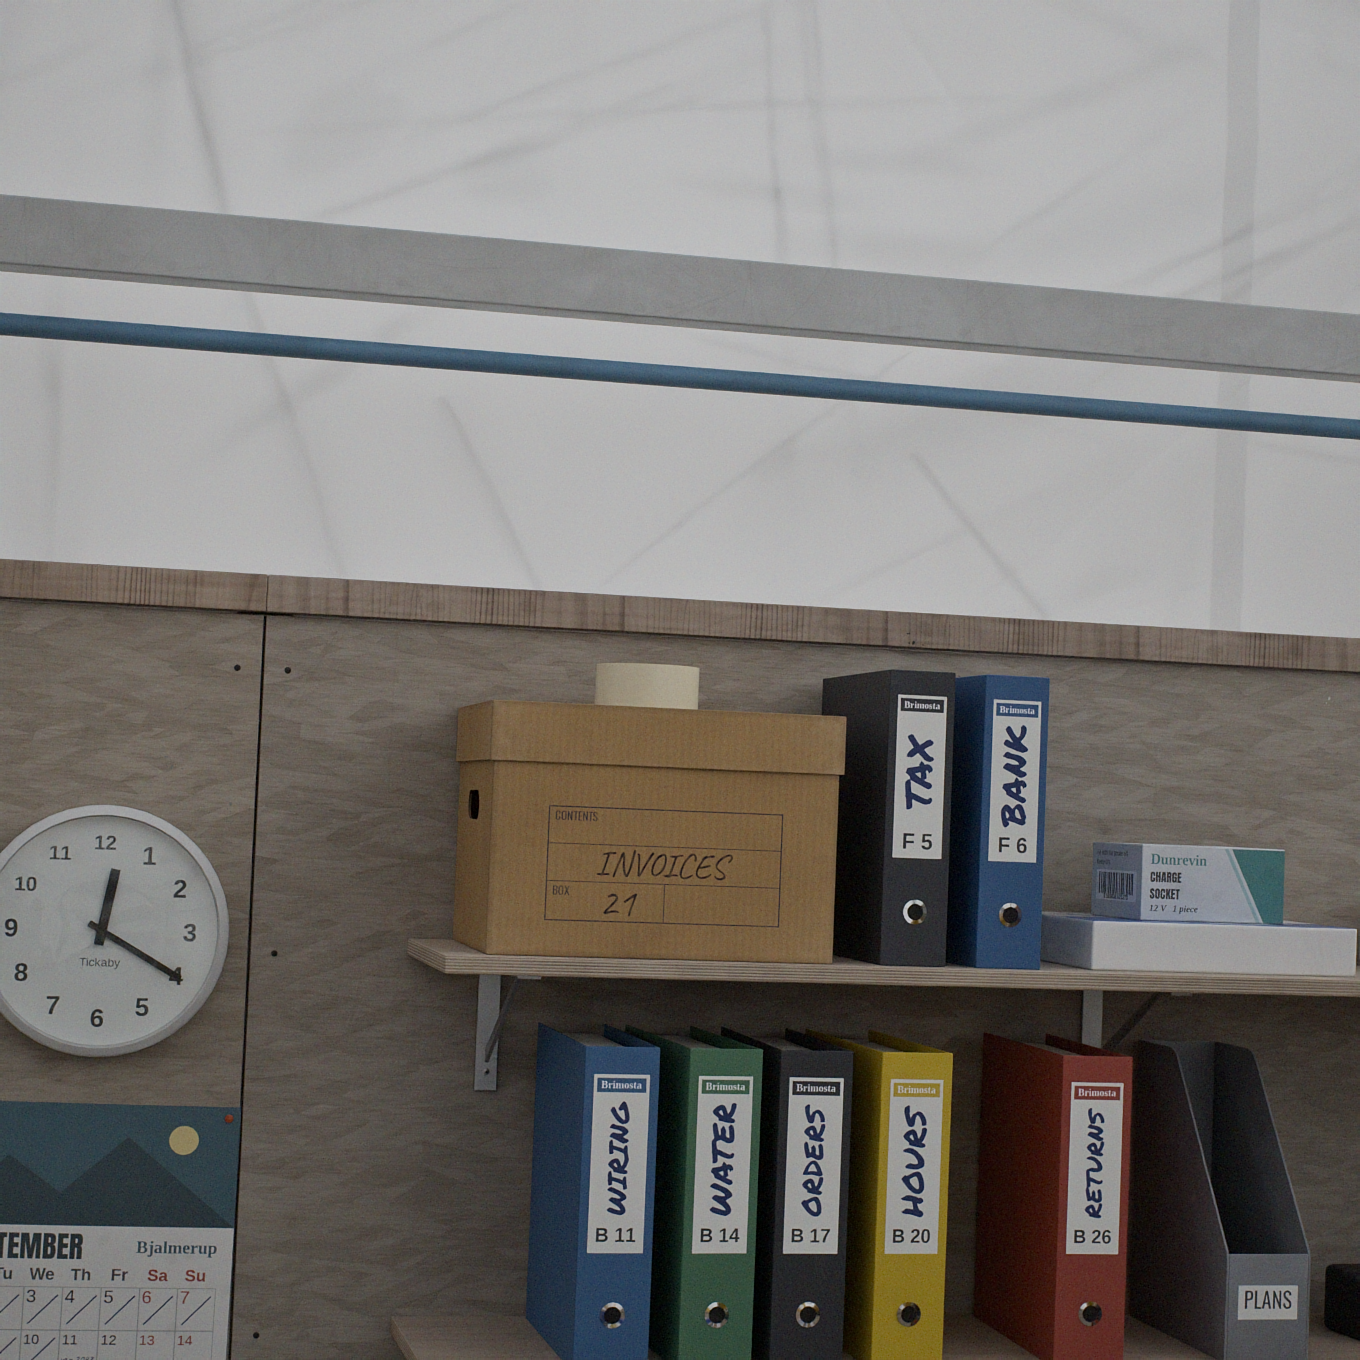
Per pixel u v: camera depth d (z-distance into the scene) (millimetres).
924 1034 2981
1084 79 3499
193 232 2888
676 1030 2917
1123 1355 2781
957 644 2994
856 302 3056
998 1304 2882
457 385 3294
